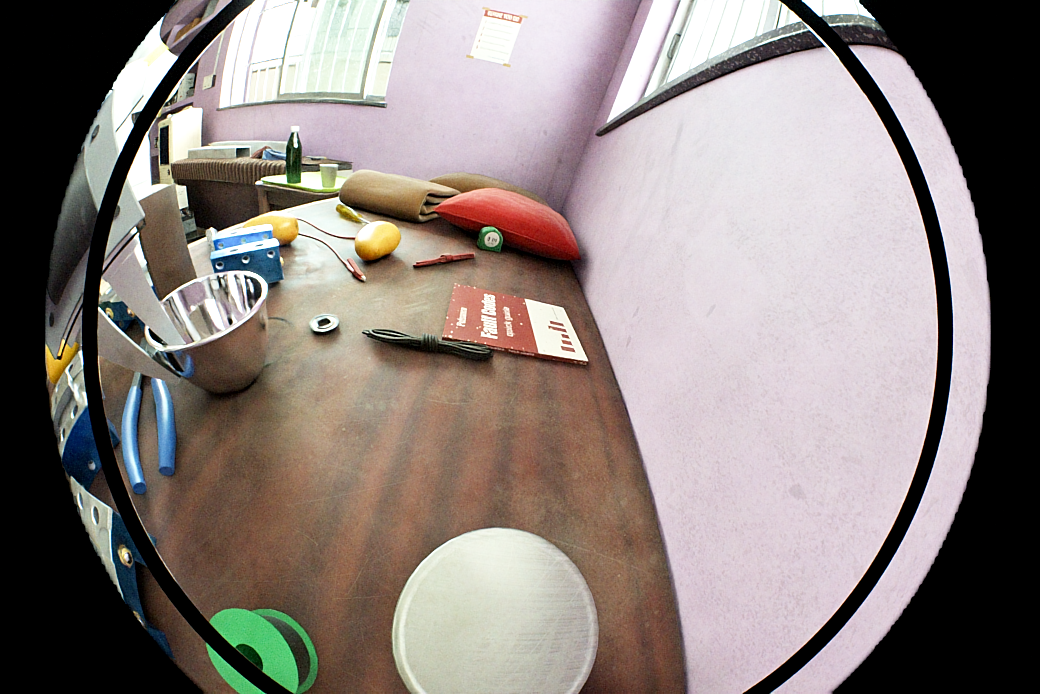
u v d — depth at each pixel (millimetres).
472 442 206
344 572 99
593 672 82
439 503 156
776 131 140
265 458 127
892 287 56
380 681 56
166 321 78
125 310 88
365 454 164
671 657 87
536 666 58
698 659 78
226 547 71
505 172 1266
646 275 353
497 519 160
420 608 68
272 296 250
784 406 122
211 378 113
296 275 299
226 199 884
